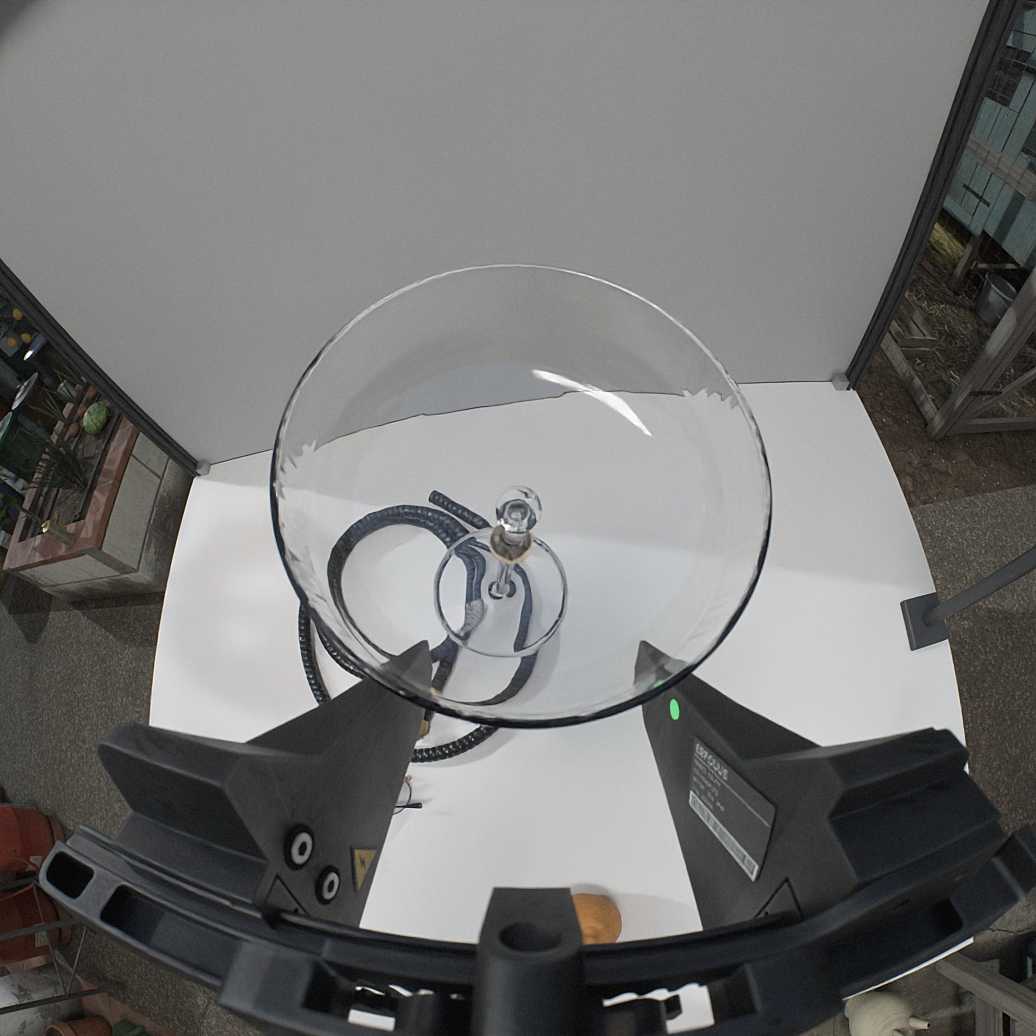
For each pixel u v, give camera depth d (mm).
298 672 491
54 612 1557
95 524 1130
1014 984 335
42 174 186
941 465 1263
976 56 131
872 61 176
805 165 291
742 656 435
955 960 518
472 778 421
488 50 219
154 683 506
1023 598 989
